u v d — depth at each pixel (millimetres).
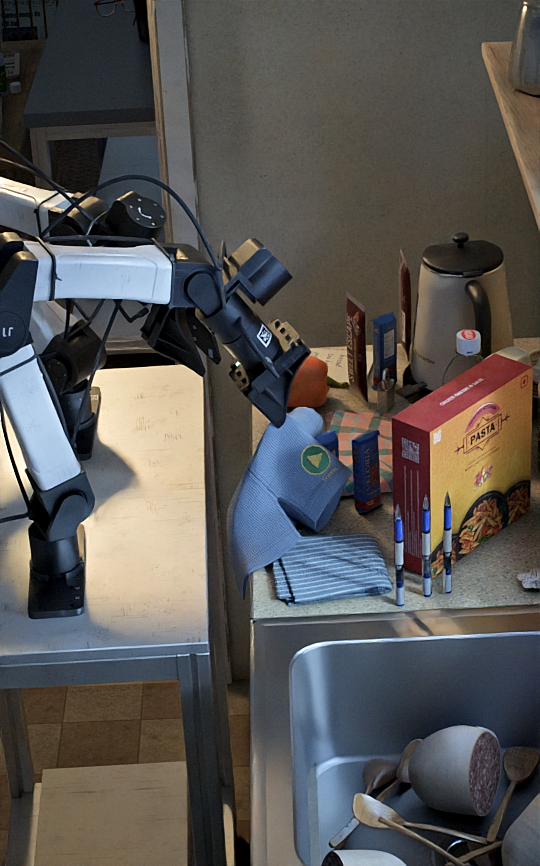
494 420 2480
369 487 2609
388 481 2662
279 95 3258
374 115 3276
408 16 3193
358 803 2248
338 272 3417
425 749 2315
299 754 2303
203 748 2456
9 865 3197
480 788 2308
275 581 2488
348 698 2415
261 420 2864
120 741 3689
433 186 3340
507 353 2696
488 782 2331
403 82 3248
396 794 2387
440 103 3267
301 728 2382
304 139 3296
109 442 2801
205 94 3256
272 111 3272
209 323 2425
